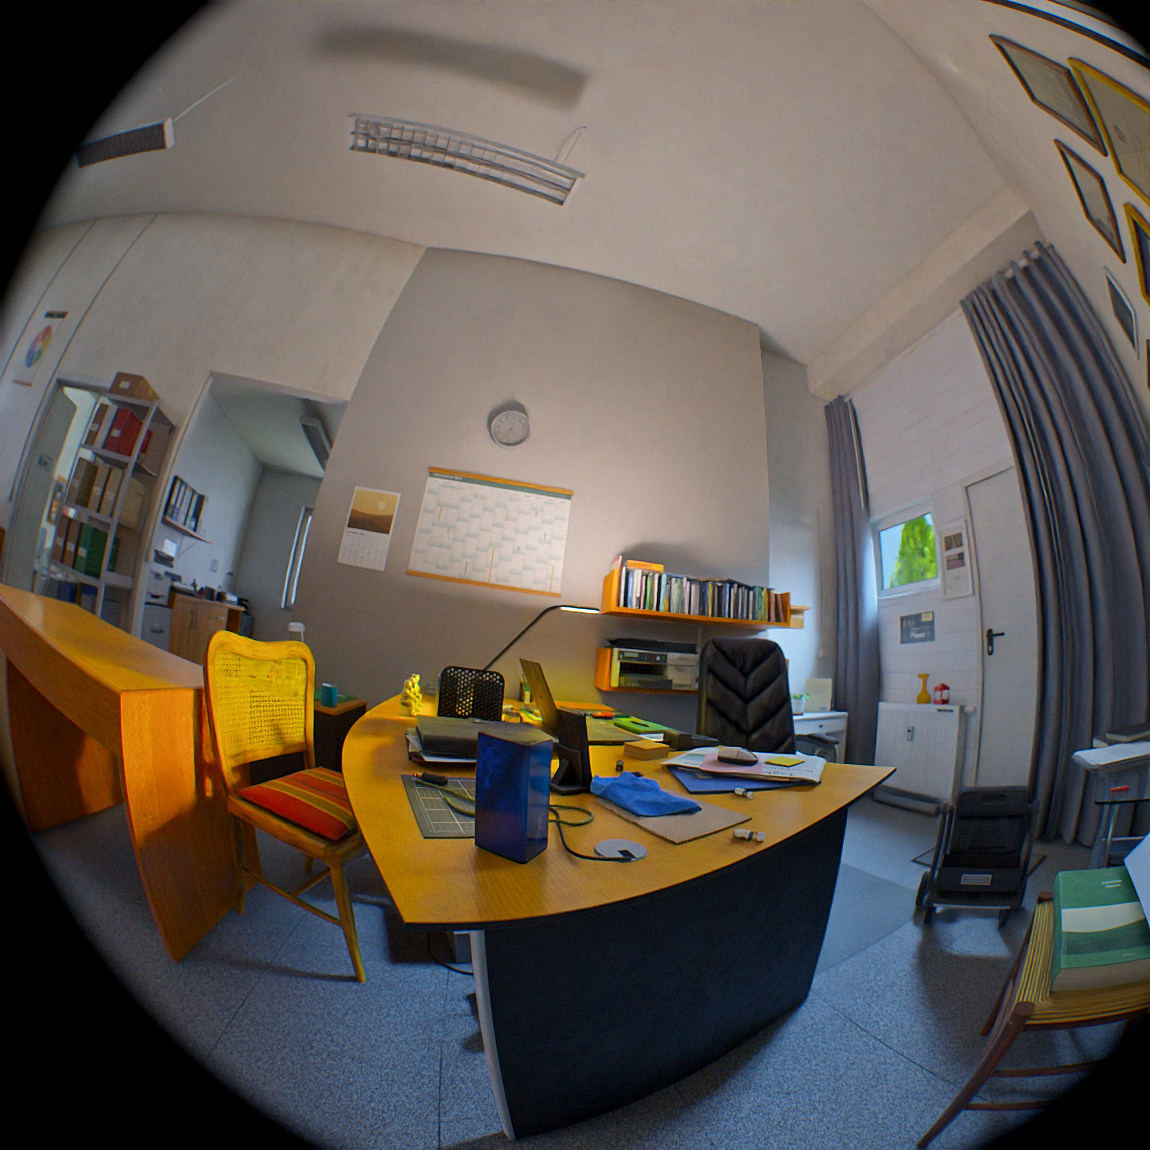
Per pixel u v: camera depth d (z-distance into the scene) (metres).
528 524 2.333
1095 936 0.169
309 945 0.520
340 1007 0.359
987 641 1.998
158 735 0.420
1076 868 0.755
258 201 1.609
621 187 2.185
